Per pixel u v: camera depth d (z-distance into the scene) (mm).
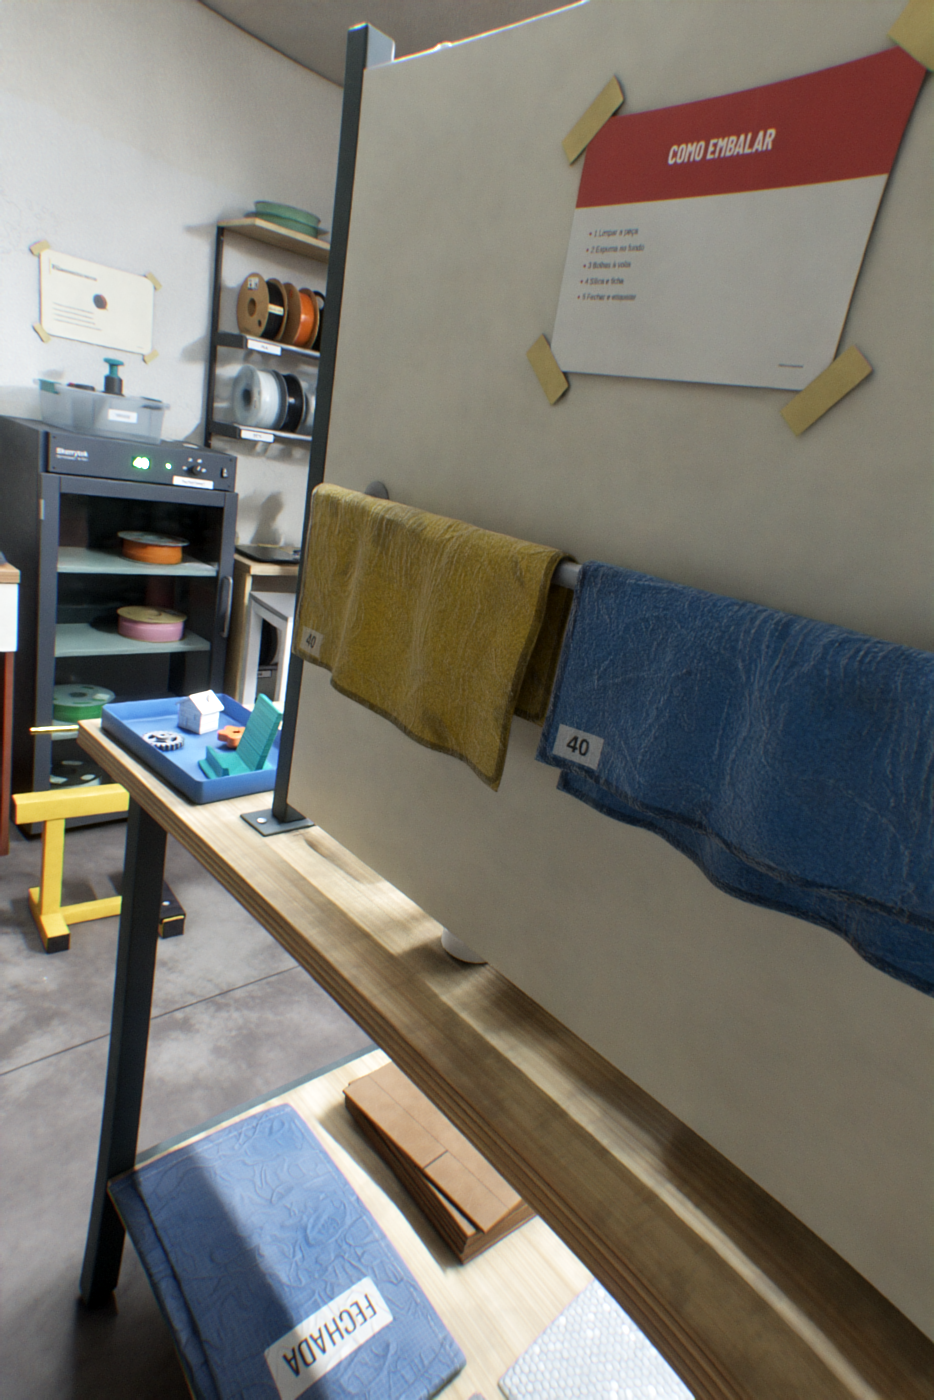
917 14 440
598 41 571
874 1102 486
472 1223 1256
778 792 421
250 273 2693
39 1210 1478
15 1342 1320
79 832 2612
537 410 628
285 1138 1376
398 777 781
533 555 545
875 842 401
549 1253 1286
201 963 2117
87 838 2587
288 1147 1361
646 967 591
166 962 2100
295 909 791
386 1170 1369
